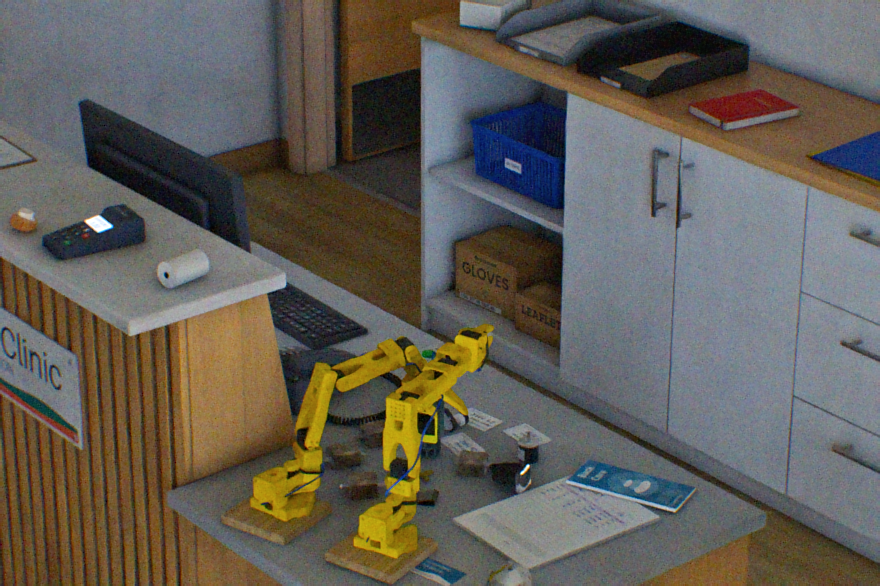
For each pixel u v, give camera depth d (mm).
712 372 5612
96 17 7078
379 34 7618
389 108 7747
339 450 4249
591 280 5877
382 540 3916
